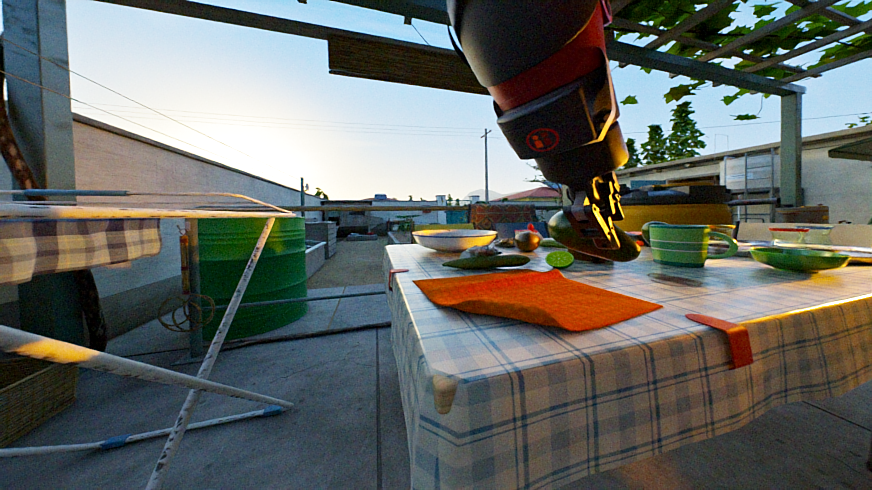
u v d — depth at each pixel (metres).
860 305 0.283
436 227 1.344
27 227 0.340
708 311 0.258
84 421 0.774
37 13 0.938
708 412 0.201
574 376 0.171
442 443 0.149
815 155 4.218
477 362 0.173
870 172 3.755
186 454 0.662
